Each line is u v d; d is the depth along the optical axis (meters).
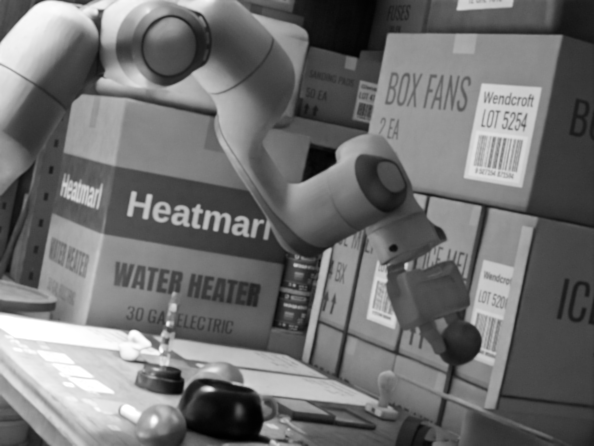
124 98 2.666
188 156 2.710
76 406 1.840
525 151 2.287
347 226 1.880
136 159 2.668
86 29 1.616
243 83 1.730
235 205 2.763
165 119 2.681
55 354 2.217
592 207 2.319
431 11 2.704
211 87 1.746
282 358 2.716
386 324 2.536
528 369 2.196
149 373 2.070
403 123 2.634
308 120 4.117
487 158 2.379
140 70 1.603
